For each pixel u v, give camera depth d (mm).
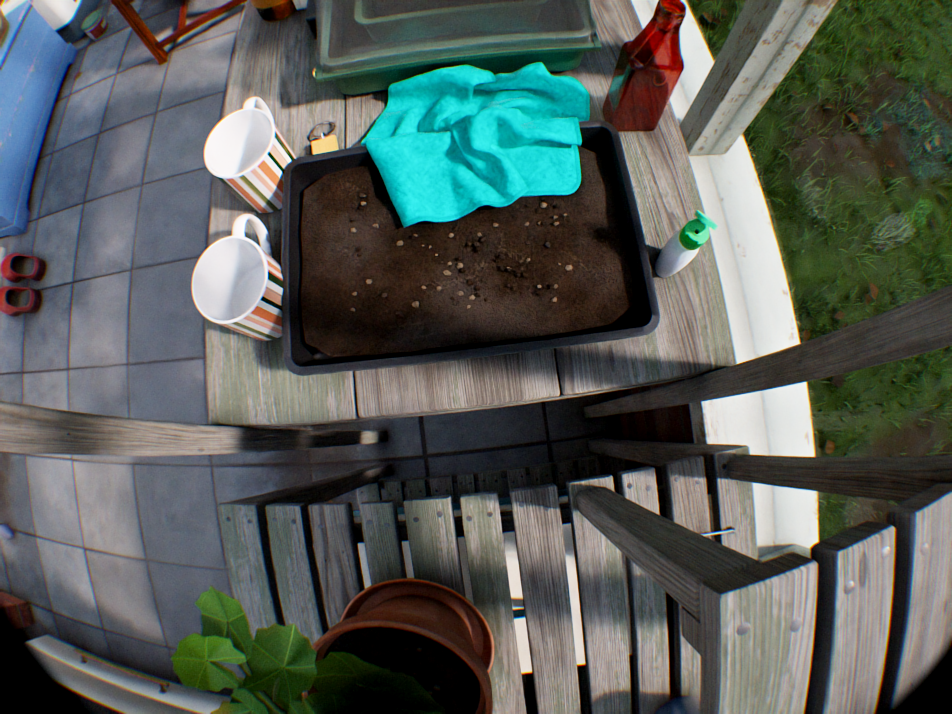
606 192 506
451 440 1238
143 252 1375
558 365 505
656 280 524
